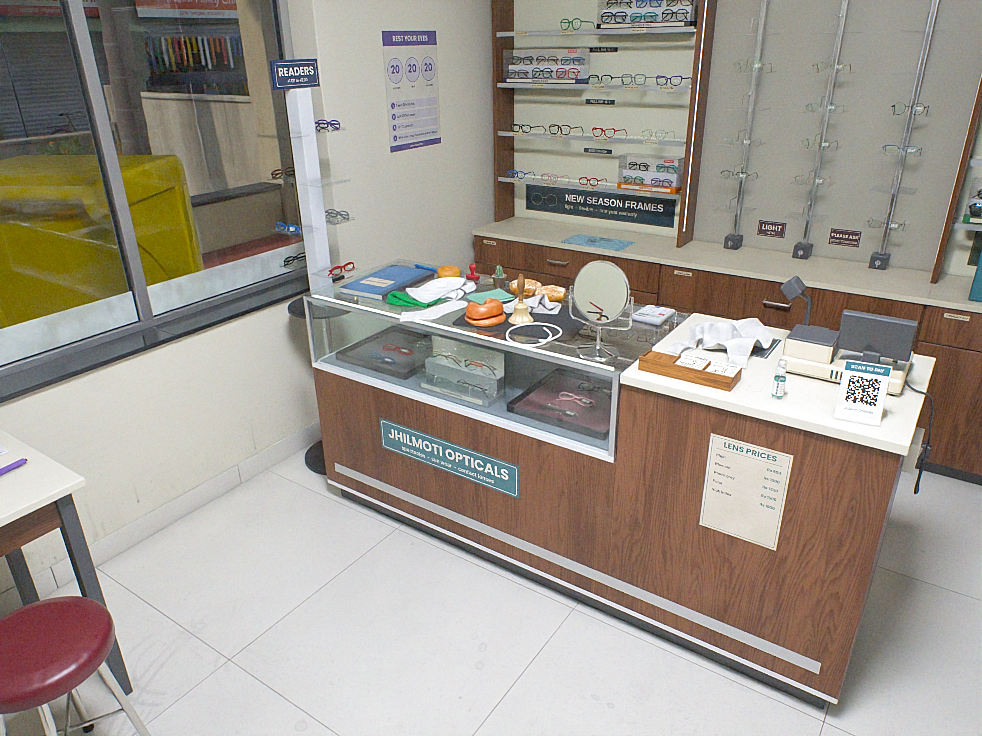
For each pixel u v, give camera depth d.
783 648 2.011
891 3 2.912
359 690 2.149
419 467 2.645
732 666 2.189
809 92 3.192
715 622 2.115
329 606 2.472
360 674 2.203
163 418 2.786
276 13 2.993
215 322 2.860
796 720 2.027
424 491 2.678
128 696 2.145
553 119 3.949
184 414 2.860
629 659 2.237
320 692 2.145
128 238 2.665
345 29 3.096
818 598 1.894
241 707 2.102
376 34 3.248
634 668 2.204
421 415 2.537
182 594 2.540
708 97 3.444
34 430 2.393
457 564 2.658
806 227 3.358
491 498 2.482
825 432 1.713
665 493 2.056
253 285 3.191
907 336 1.772
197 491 2.984
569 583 2.410
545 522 2.373
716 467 1.930
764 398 1.837
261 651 2.294
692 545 2.066
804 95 3.208
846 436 1.688
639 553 2.190
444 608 2.453
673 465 2.007
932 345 2.907
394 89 3.416
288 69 2.640
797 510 1.839
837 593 1.857
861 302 3.004
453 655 2.265
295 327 3.240
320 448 3.371
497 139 3.996
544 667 2.214
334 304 2.595
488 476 2.450
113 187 2.577
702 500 1.992
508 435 2.329
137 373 2.653
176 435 2.851
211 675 2.211
